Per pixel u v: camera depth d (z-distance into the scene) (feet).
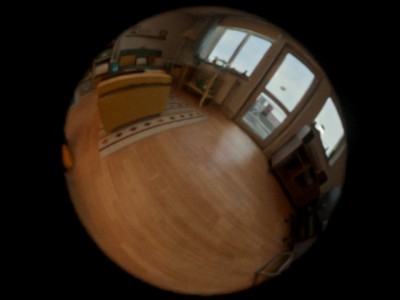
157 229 0.903
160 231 0.902
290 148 2.565
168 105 3.197
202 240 1.050
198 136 2.789
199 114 3.751
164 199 1.316
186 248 0.842
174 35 2.395
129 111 1.435
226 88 3.989
